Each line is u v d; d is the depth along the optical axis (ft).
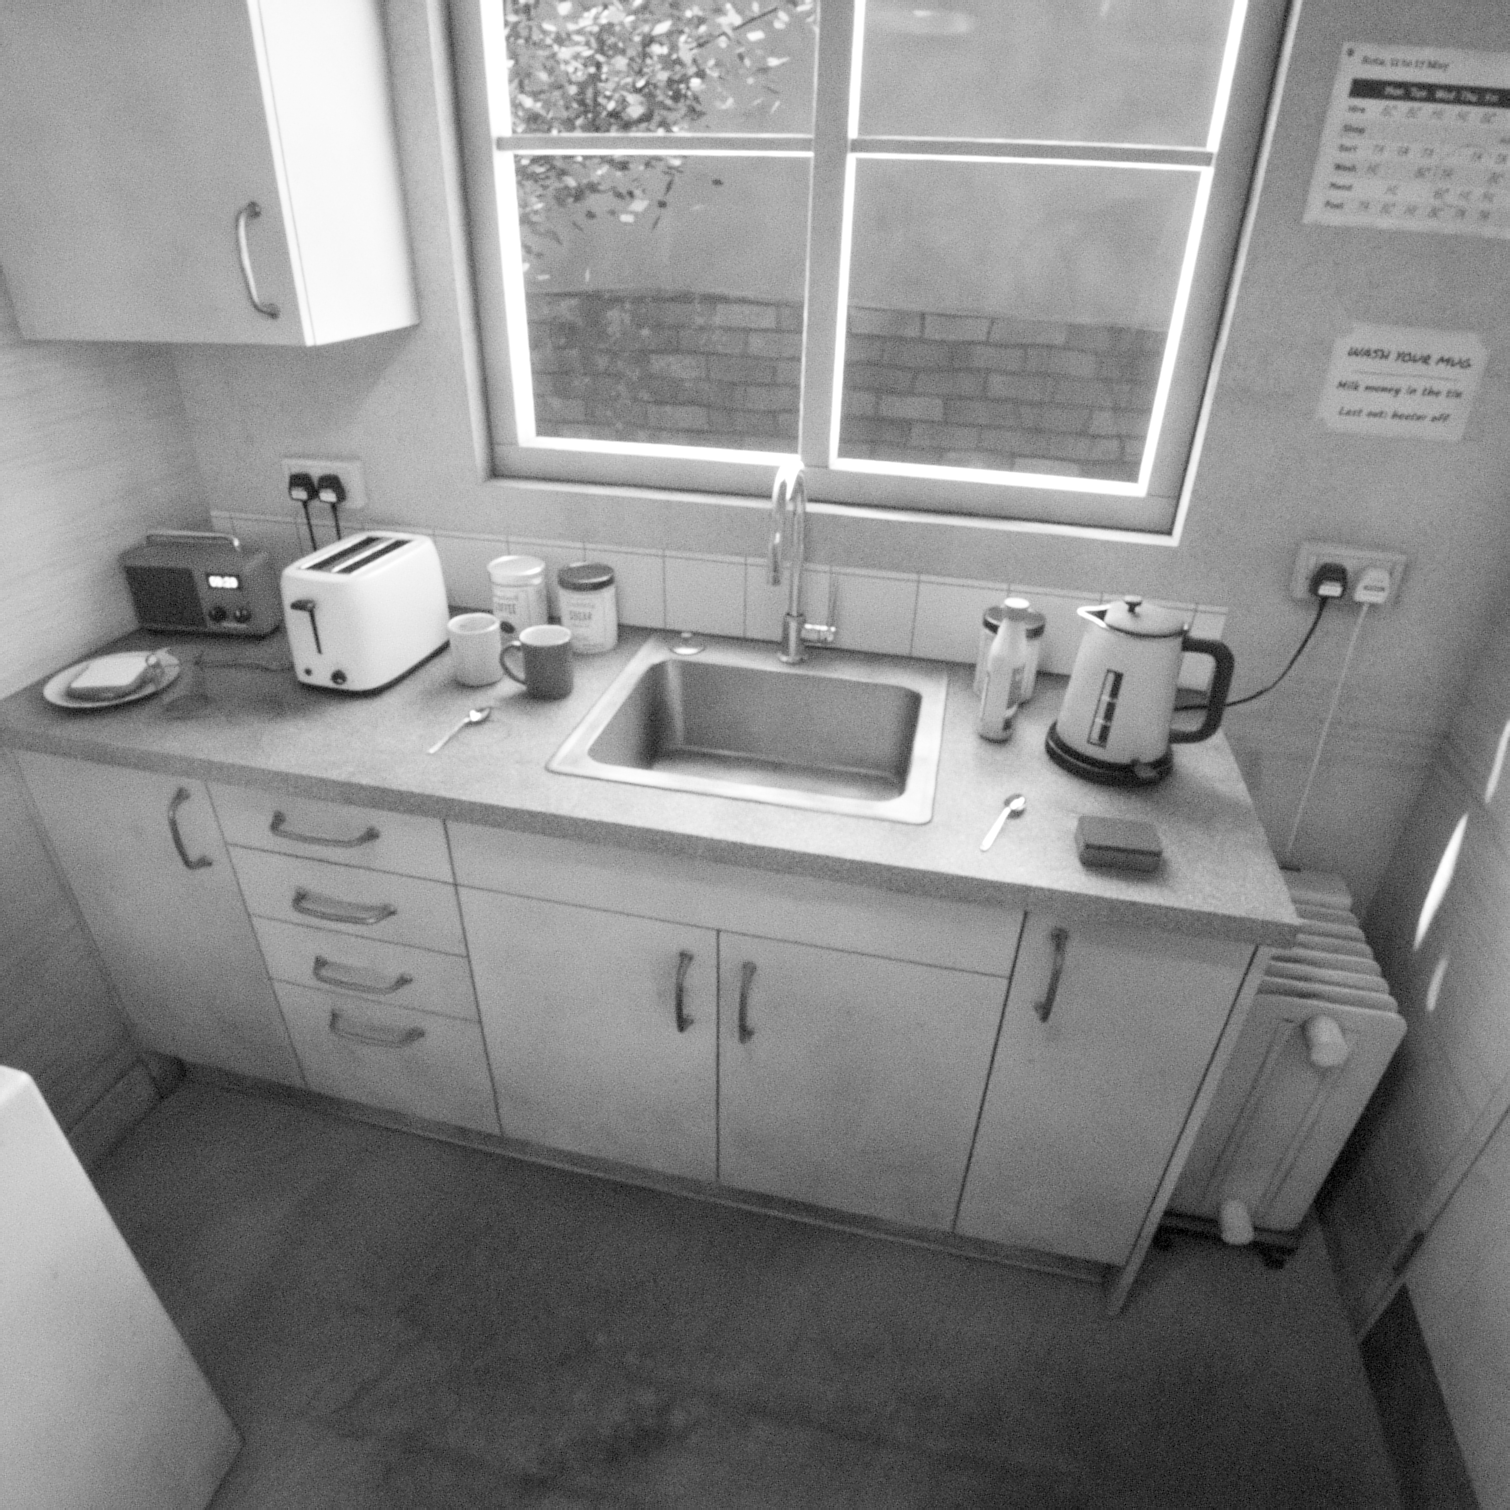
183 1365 3.857
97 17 3.728
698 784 4.215
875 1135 4.774
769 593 5.463
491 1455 4.471
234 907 5.012
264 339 4.299
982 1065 4.368
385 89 4.502
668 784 4.199
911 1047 4.409
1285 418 4.435
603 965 4.589
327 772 4.241
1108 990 3.991
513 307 5.272
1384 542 4.604
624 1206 5.674
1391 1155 4.934
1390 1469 4.437
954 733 4.692
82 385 4.988
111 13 3.710
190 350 5.510
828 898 4.075
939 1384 4.817
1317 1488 4.375
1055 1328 5.076
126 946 5.430
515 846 4.328
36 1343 3.105
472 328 5.221
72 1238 3.224
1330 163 3.893
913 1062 4.455
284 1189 5.683
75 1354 3.278
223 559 5.211
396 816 4.403
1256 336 4.293
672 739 5.582
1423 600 4.695
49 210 4.201
